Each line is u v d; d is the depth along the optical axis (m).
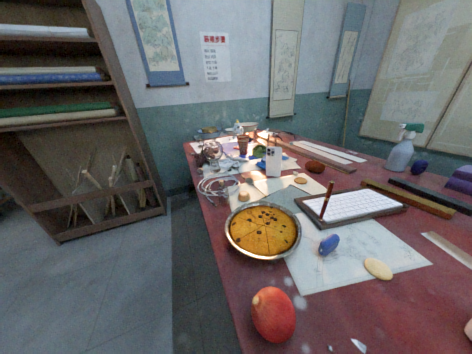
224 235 0.455
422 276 0.326
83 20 1.188
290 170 0.793
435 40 1.592
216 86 1.741
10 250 1.464
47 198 1.453
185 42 1.483
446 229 0.424
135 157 1.720
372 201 0.513
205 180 0.748
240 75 1.783
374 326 0.264
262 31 1.678
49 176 1.514
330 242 0.362
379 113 2.165
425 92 1.733
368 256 0.371
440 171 1.801
